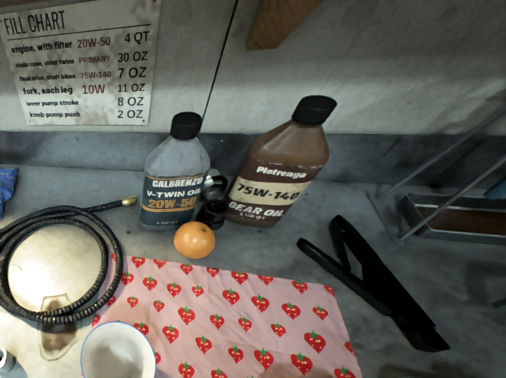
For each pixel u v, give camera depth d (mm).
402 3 330
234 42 405
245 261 459
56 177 688
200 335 396
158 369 377
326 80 412
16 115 624
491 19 321
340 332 369
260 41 358
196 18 394
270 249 465
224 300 422
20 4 441
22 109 606
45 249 547
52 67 506
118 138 592
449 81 375
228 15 382
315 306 395
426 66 369
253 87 447
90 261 510
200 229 438
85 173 679
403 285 394
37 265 525
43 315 432
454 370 326
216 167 583
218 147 544
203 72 448
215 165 580
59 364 404
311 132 351
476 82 368
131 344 355
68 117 585
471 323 352
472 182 348
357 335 365
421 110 410
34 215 594
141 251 506
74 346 417
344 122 452
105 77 495
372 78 395
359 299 392
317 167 371
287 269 438
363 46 370
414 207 441
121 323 315
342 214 485
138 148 599
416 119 421
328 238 460
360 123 446
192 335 398
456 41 343
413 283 394
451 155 442
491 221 428
